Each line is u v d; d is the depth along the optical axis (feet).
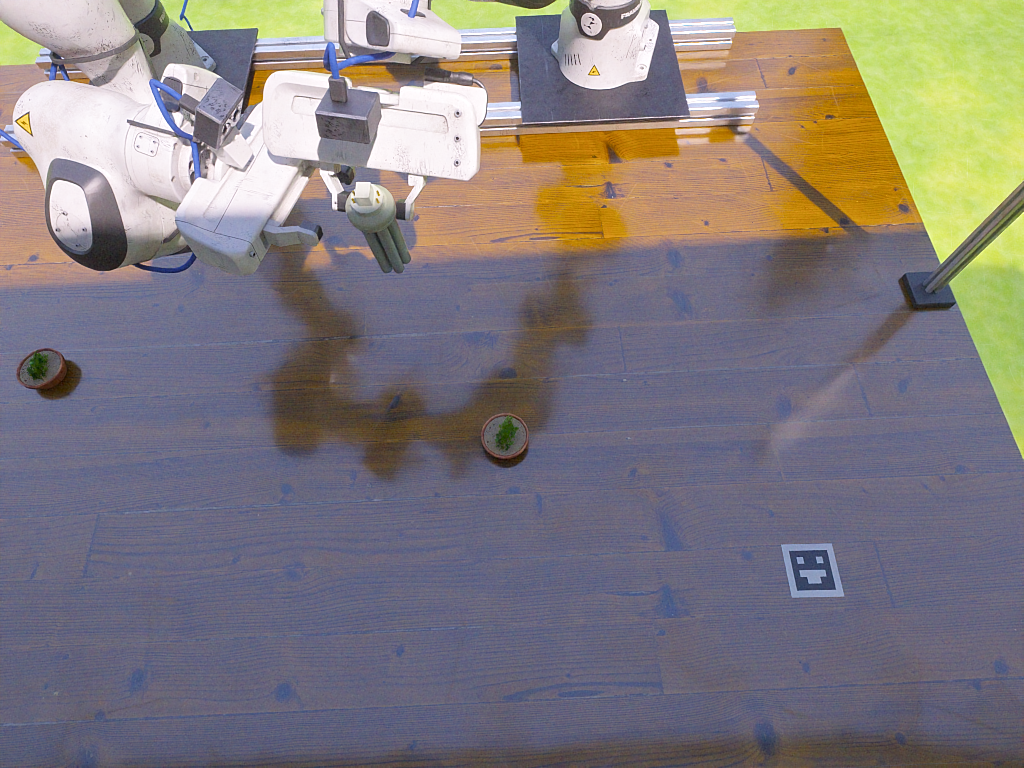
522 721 2.322
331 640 2.458
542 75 3.662
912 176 7.143
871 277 3.170
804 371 2.942
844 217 3.344
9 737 2.330
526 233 3.337
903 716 2.305
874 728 2.290
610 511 2.664
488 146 3.625
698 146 3.594
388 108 1.814
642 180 3.487
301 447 2.821
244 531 2.656
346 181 2.069
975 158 7.246
